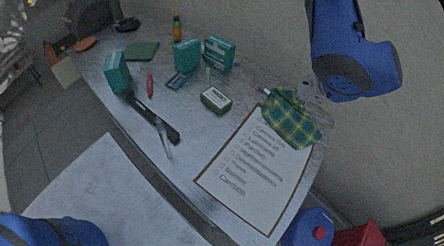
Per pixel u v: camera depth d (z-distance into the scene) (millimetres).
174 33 656
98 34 807
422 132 249
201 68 592
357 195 811
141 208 335
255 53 907
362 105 552
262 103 508
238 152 417
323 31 159
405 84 284
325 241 598
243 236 317
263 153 415
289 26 637
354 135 671
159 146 432
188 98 516
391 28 228
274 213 335
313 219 674
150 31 768
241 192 365
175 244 297
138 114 486
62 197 333
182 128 460
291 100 454
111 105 506
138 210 332
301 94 355
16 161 1272
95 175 369
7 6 865
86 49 719
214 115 482
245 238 315
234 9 787
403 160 403
